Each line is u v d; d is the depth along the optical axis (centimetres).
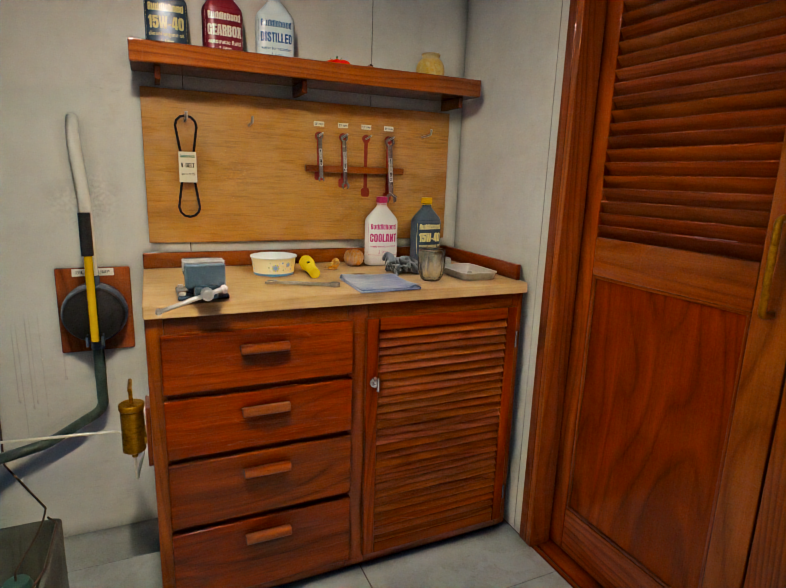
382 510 164.5
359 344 151.4
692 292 130.4
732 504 124.2
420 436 164.4
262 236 183.2
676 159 134.3
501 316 167.4
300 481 150.5
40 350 164.3
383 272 178.0
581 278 164.0
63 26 149.8
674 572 140.9
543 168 165.3
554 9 156.9
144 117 161.3
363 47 185.2
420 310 157.2
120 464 181.2
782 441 113.3
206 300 122.1
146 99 160.5
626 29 143.9
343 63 165.3
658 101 137.8
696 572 135.0
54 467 172.9
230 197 176.3
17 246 156.2
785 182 109.8
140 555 171.6
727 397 124.9
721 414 126.5
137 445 139.4
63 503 176.3
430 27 193.6
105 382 168.0
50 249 159.8
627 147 147.9
